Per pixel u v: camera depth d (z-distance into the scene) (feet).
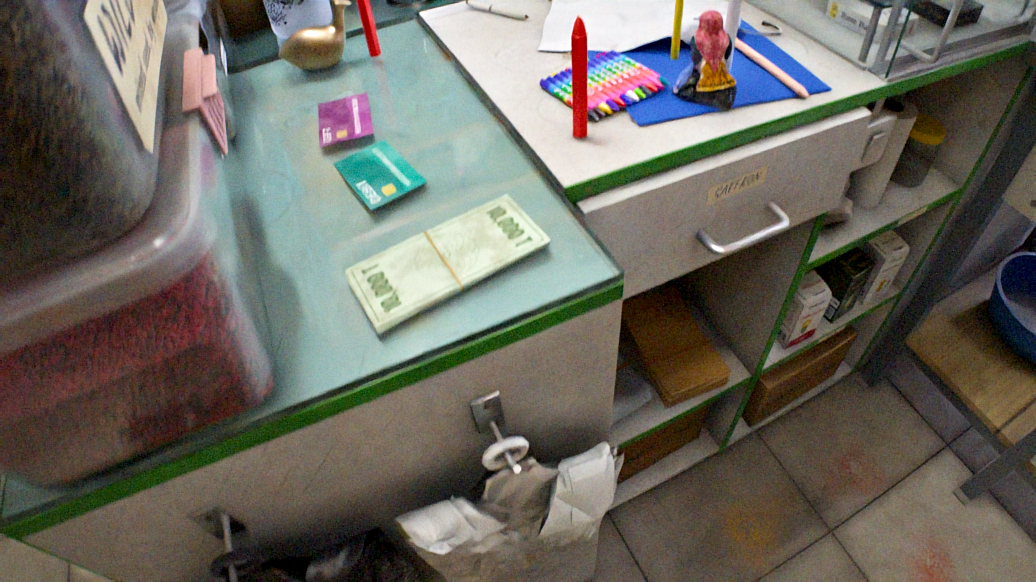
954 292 4.128
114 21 0.755
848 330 3.953
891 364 4.237
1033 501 3.678
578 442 1.901
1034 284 4.003
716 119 1.744
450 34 2.217
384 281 1.336
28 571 3.604
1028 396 3.484
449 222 1.458
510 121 1.770
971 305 4.034
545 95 1.863
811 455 4.093
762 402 3.815
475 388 1.401
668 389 3.110
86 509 1.064
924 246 3.320
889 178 2.714
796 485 3.960
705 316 3.551
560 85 1.847
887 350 4.111
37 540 1.056
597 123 1.743
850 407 4.332
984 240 3.852
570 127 1.733
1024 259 3.914
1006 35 2.168
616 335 1.527
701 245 1.950
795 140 1.785
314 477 1.361
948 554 3.505
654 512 3.897
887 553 3.558
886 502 3.797
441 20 2.318
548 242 1.400
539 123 1.754
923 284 3.588
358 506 1.559
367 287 1.326
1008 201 2.838
